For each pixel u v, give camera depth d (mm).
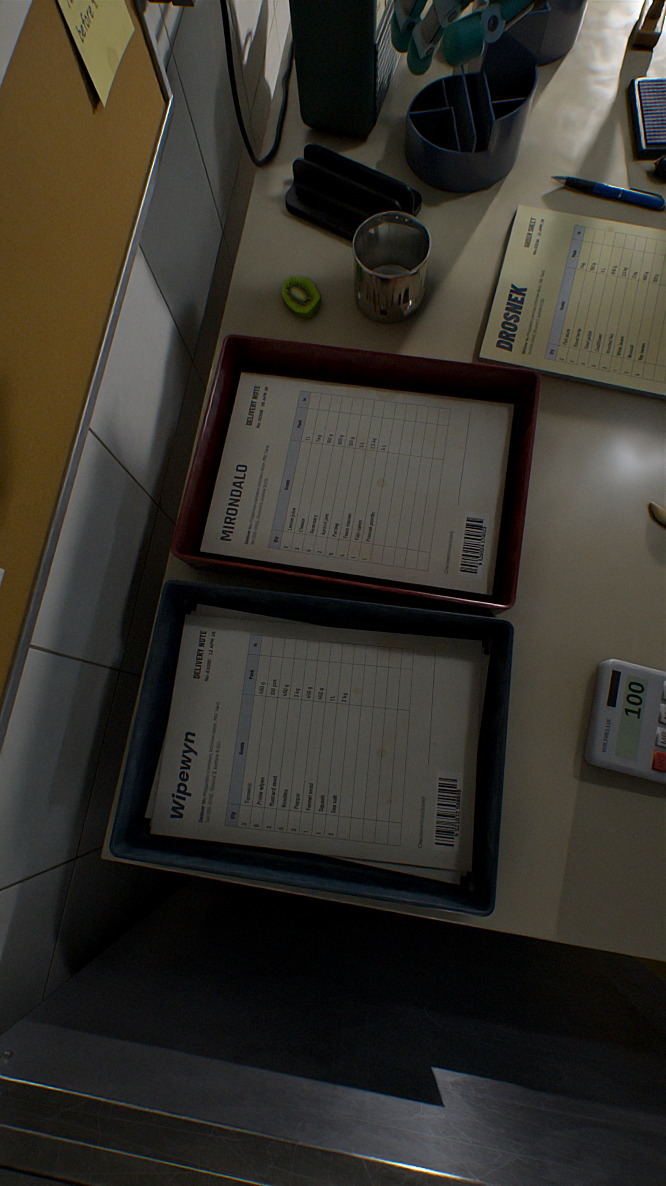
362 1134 383
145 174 495
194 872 510
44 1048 421
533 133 672
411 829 498
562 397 594
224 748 522
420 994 612
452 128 631
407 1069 468
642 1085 500
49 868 527
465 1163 371
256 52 768
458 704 520
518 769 514
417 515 554
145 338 568
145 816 514
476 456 565
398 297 586
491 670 529
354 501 561
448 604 517
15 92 336
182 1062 431
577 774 511
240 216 794
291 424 584
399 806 503
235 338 575
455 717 517
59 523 433
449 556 543
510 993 652
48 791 506
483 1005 610
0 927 462
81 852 584
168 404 644
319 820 504
